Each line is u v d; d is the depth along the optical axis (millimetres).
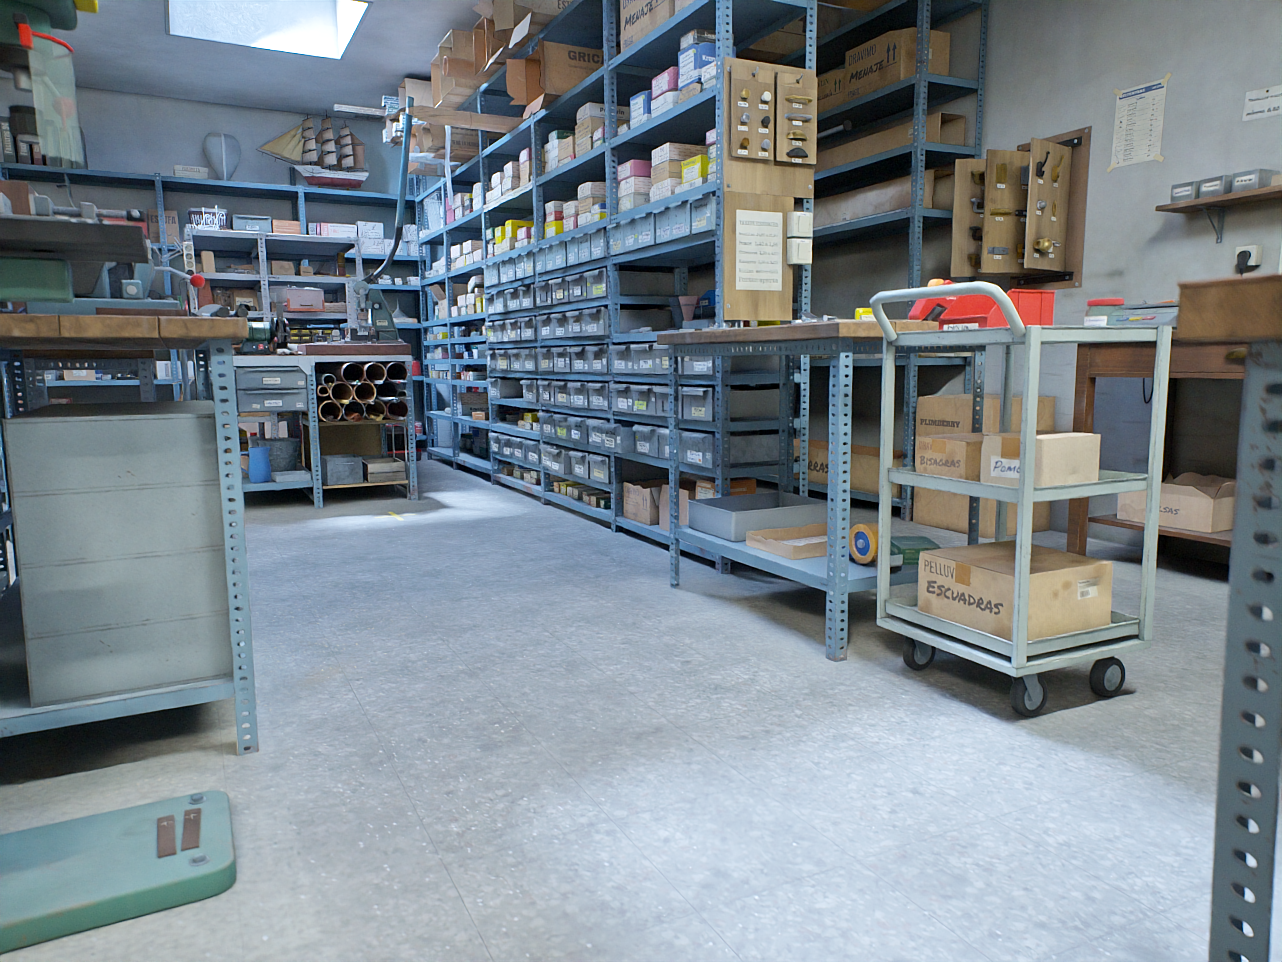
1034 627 2082
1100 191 3899
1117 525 3452
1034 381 1894
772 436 3528
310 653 2567
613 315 4152
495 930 1317
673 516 3196
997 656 2047
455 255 6354
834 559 2406
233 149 7247
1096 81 3888
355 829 1603
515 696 2215
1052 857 1496
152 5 5492
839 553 2400
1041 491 1961
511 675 2363
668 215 3594
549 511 4903
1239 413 3457
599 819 1623
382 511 4967
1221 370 2987
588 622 2827
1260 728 630
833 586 2418
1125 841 1546
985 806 1661
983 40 4362
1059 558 2214
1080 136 3962
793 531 2966
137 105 7282
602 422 4154
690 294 7019
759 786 1740
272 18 6191
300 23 6269
